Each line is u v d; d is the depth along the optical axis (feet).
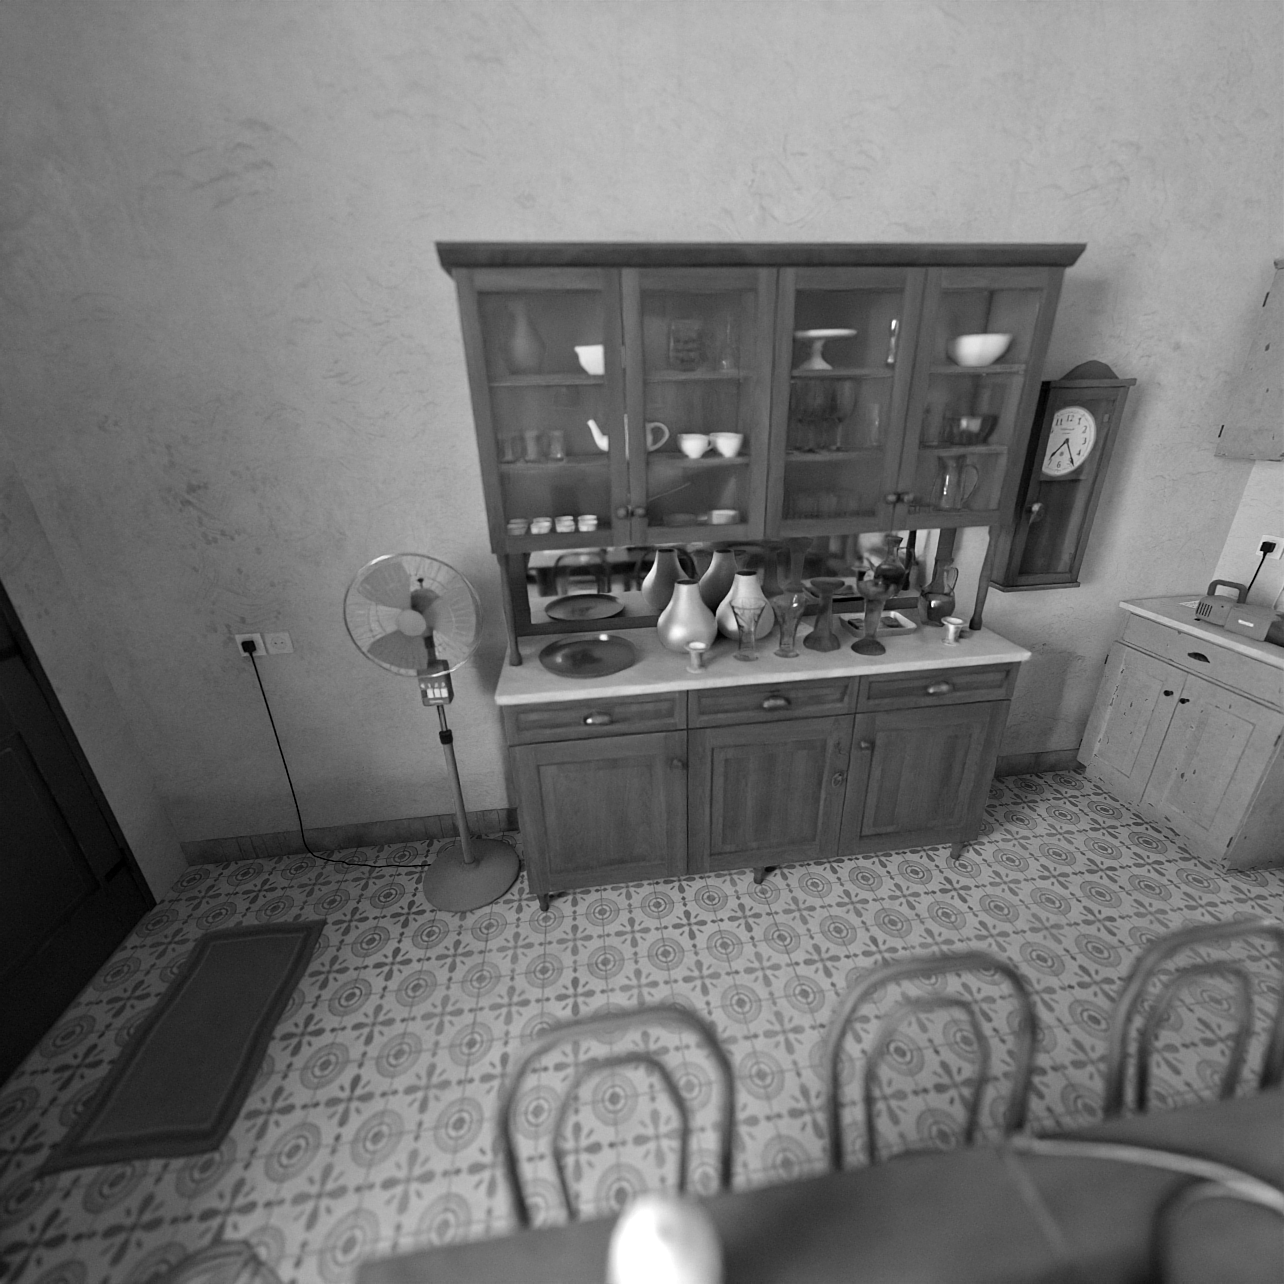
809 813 6.637
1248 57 5.748
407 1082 5.133
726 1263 2.233
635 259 4.822
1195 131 5.936
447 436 6.104
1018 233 6.083
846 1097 4.933
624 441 5.370
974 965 2.968
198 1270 3.980
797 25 5.192
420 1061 5.295
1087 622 8.101
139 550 6.132
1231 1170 2.395
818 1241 2.284
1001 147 5.763
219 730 7.018
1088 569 7.772
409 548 6.492
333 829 7.721
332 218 5.280
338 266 5.422
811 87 5.377
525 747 5.803
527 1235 2.323
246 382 5.679
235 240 5.248
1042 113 5.699
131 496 5.927
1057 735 8.829
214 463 5.912
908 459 5.794
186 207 5.115
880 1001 5.705
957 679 6.203
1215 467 7.438
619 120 5.283
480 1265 2.246
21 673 5.601
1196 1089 4.922
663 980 5.971
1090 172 5.953
